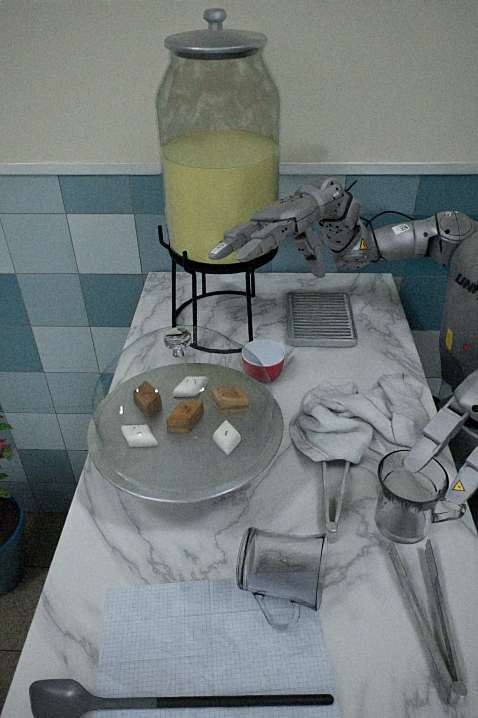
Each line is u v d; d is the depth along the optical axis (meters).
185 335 0.710
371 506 0.797
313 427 0.872
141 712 0.596
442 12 1.010
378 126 1.130
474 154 1.155
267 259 1.006
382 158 1.167
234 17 1.027
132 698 0.597
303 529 0.769
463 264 0.987
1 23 1.048
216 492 0.707
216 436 0.762
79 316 1.434
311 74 1.078
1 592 1.670
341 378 1.013
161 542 0.756
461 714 0.590
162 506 0.802
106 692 0.612
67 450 1.733
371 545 0.748
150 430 0.773
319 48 1.052
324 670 0.626
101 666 0.633
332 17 1.021
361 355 1.064
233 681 0.619
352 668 0.628
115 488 0.828
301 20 1.026
